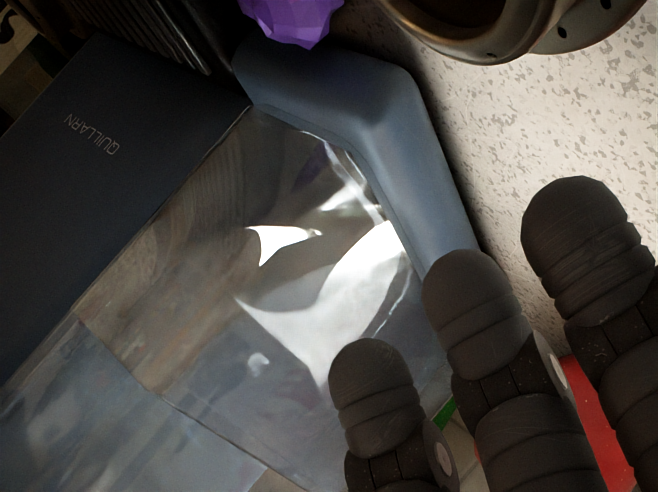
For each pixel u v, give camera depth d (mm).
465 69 184
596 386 115
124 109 283
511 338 131
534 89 170
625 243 110
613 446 265
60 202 275
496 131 199
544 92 168
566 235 111
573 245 111
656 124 150
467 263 132
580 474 120
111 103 290
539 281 267
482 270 132
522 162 203
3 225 287
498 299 132
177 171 250
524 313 309
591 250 110
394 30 193
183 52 245
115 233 250
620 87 148
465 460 470
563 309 118
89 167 276
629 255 110
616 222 111
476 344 132
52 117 308
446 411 429
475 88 188
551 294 119
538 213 114
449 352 139
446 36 110
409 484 133
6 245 279
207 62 242
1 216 291
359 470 140
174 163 251
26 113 322
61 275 253
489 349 131
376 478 138
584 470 121
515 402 128
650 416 103
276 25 179
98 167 273
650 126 152
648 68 138
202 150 250
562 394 130
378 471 138
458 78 190
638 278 110
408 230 237
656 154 158
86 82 308
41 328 247
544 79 164
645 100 146
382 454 138
